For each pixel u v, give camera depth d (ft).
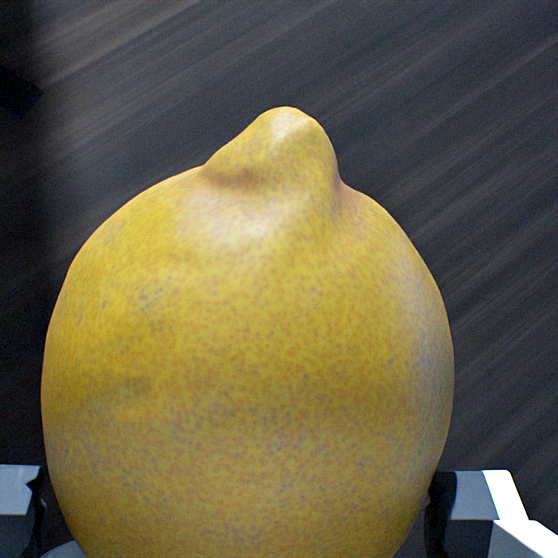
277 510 0.542
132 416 0.540
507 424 1.579
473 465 1.550
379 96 1.424
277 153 0.557
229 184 0.564
